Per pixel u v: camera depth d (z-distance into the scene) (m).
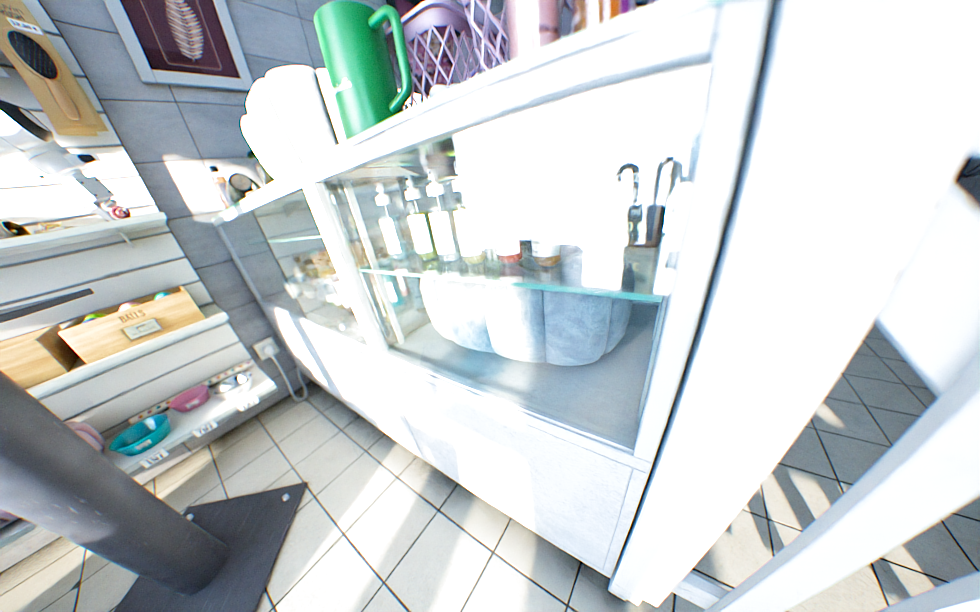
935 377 0.140
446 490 0.780
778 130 0.118
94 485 0.413
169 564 0.510
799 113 0.111
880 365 0.957
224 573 0.600
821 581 0.233
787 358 0.161
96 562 0.625
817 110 0.107
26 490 0.339
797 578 0.248
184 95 0.803
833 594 0.446
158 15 0.693
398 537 0.674
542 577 0.566
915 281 0.129
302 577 0.601
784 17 0.099
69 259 0.652
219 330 1.012
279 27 0.976
